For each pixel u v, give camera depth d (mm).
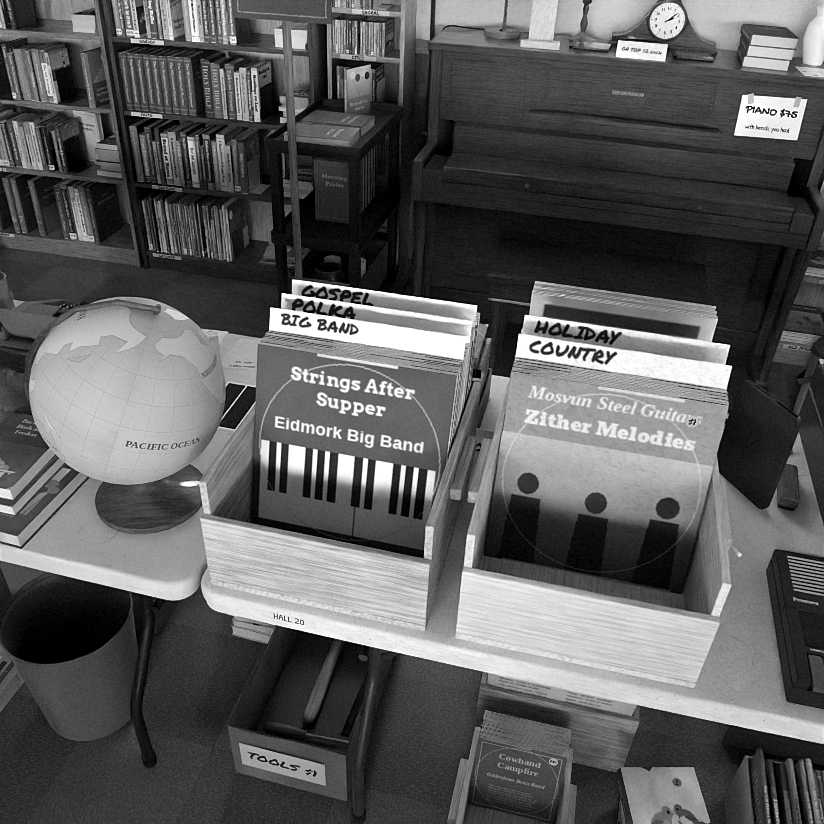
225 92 3270
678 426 1153
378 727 1863
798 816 1489
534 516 1249
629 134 2901
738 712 1085
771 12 2882
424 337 1210
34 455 1360
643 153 2859
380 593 1153
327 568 1151
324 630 1206
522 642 1139
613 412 1167
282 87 3475
